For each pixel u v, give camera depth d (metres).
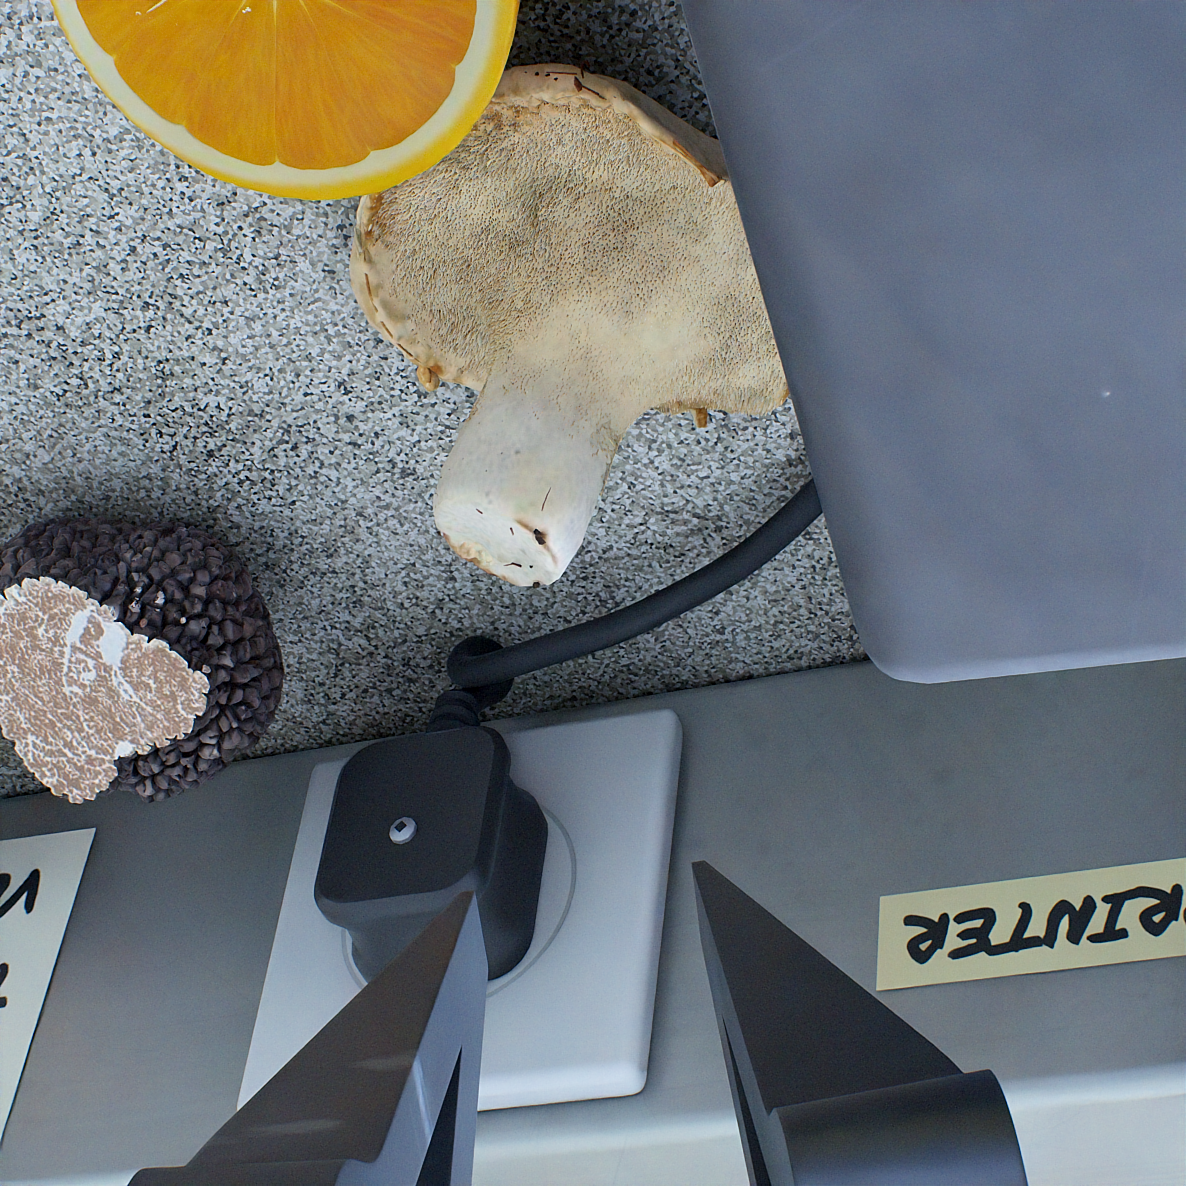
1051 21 0.251
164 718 0.488
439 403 0.486
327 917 0.479
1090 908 0.458
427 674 0.541
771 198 0.272
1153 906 0.453
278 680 0.506
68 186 0.460
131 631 0.483
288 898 0.520
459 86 0.380
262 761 0.563
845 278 0.277
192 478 0.508
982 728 0.494
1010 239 0.270
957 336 0.281
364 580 0.523
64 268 0.474
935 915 0.469
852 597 0.316
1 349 0.490
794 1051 0.238
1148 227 0.267
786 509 0.482
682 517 0.499
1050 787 0.479
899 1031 0.239
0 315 0.484
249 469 0.505
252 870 0.542
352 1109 0.241
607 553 0.509
